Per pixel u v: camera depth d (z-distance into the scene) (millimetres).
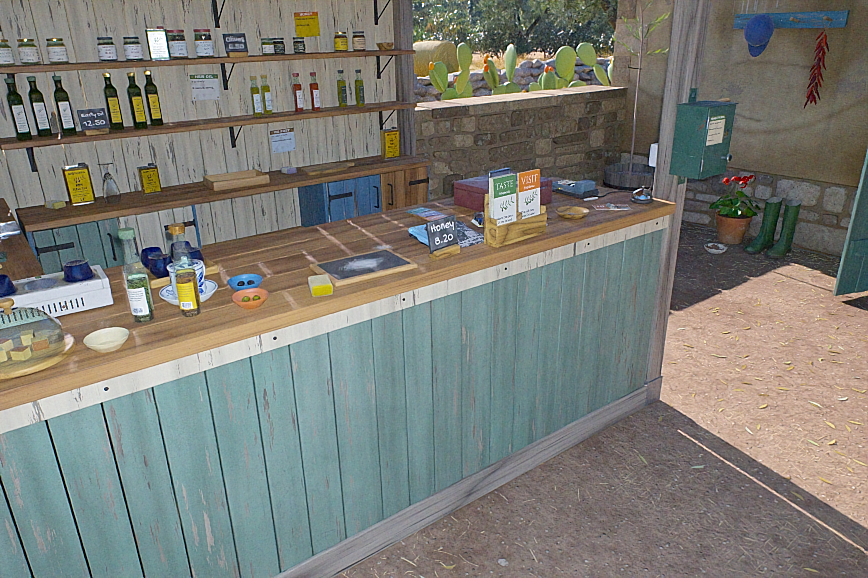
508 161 4966
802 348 3288
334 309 1656
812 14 4244
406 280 1770
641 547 2065
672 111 2380
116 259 3017
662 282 2609
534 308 2187
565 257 2182
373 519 2021
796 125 4515
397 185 3894
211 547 1690
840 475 2369
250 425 1650
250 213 3779
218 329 1490
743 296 3924
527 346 2225
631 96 5529
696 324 3577
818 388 2931
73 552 1470
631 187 5069
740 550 2046
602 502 2261
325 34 3729
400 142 4222
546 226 2199
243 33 3288
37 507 1391
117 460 1467
